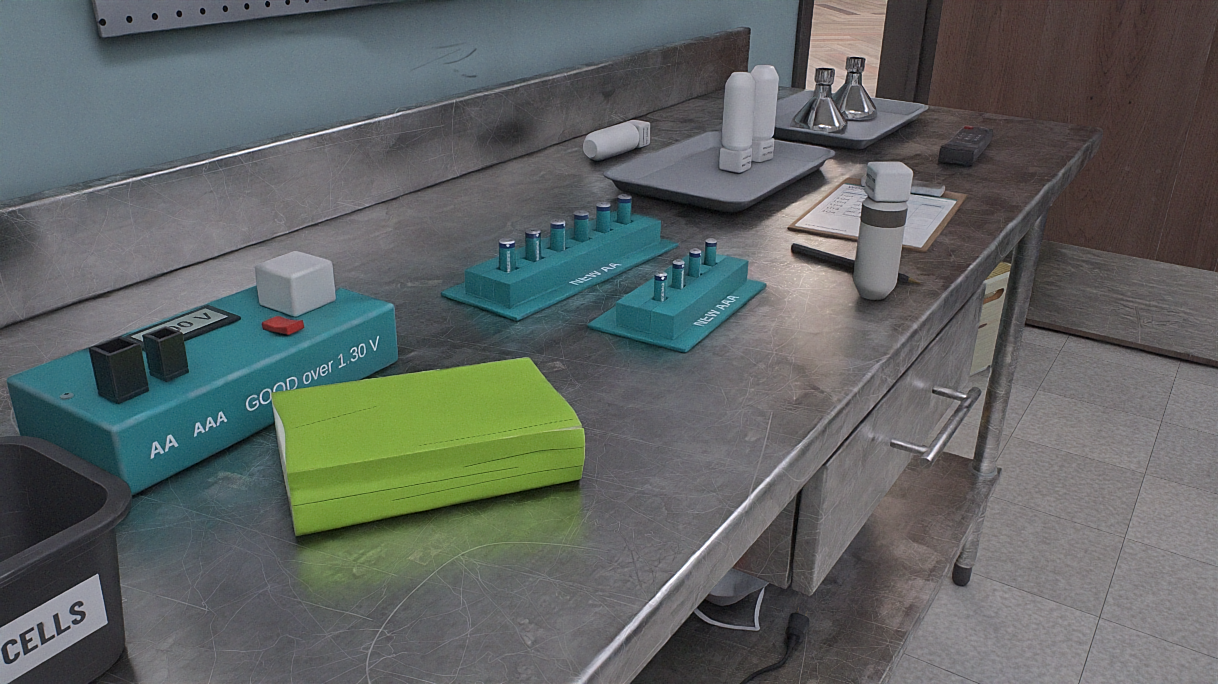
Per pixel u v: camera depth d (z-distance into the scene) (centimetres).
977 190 128.8
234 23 101.5
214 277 96.8
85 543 45.8
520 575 56.7
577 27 150.5
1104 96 280.8
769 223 115.0
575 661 50.6
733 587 155.2
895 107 168.6
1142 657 181.3
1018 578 201.1
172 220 96.4
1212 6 260.1
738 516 62.7
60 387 65.1
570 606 54.4
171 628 52.3
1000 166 139.8
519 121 137.8
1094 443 250.1
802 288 97.1
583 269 97.5
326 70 112.7
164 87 96.7
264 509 62.1
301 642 51.5
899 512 175.6
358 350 76.6
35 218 85.4
